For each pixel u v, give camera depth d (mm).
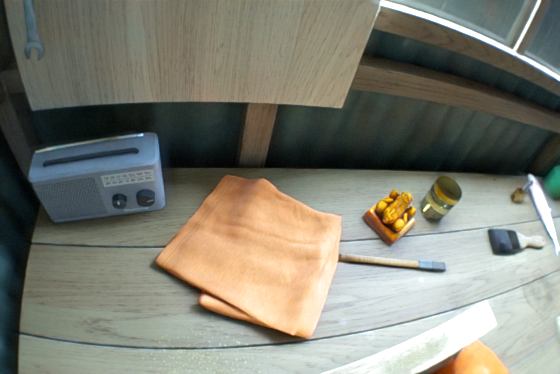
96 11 293
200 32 349
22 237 493
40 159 377
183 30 343
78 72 353
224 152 639
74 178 382
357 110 596
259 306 423
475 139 682
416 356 332
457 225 585
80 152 397
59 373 313
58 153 389
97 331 366
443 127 659
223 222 501
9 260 442
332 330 430
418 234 557
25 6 226
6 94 358
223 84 418
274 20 351
